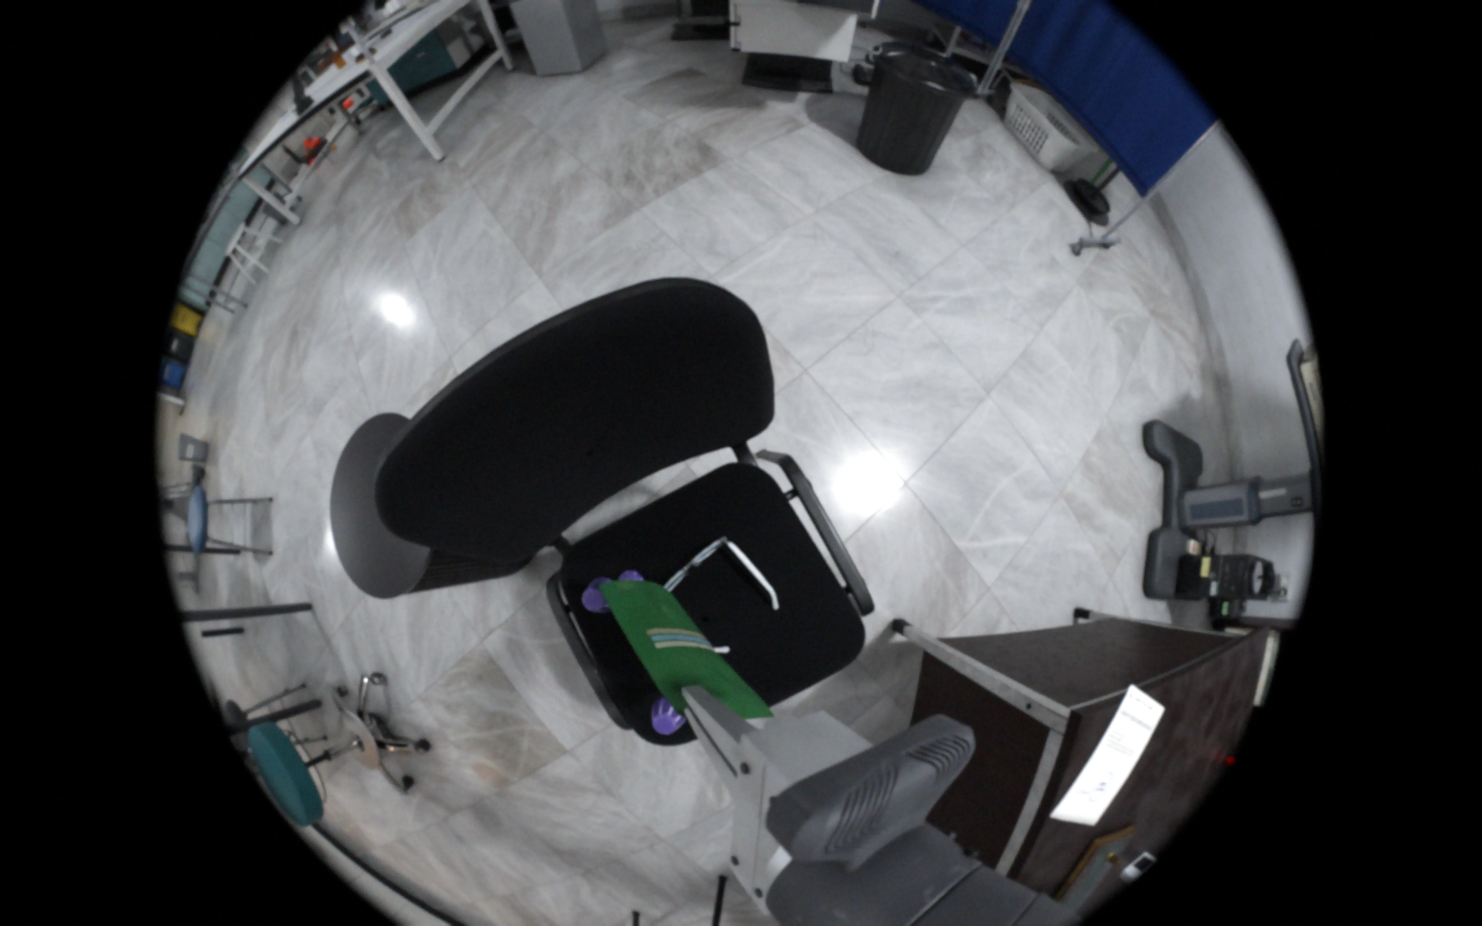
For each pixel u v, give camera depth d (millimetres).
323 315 1262
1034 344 1187
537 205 1312
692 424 490
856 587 622
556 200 1314
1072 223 1327
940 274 1234
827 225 1269
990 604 1023
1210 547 916
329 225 1414
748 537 604
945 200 1311
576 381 333
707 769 938
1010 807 360
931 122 1029
